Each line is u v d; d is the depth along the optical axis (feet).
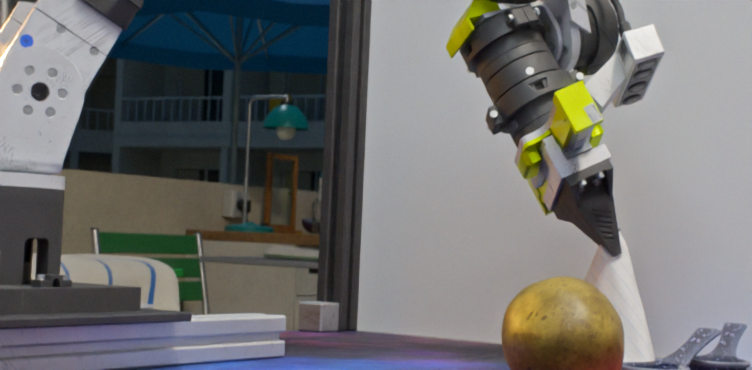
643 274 4.008
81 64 2.997
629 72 3.528
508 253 4.242
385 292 4.473
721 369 3.204
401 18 4.492
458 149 4.354
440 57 4.406
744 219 3.861
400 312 4.439
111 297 2.971
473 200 4.316
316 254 10.726
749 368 3.072
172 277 7.114
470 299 4.305
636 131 4.041
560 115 3.301
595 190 3.460
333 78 4.504
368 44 4.541
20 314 2.766
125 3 3.033
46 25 2.962
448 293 4.348
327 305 4.389
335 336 4.228
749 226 3.853
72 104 2.970
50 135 2.947
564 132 3.346
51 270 2.948
